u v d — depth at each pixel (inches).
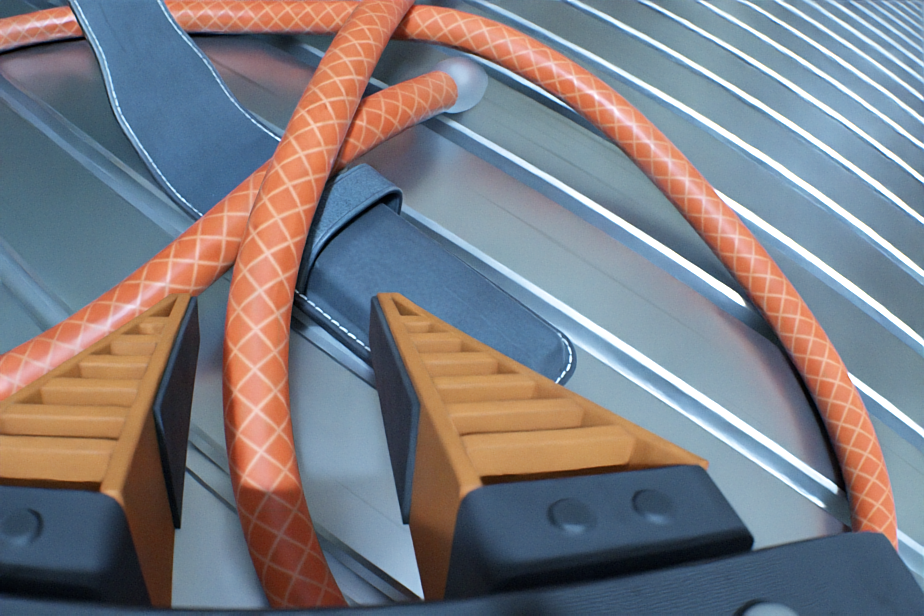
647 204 9.70
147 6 8.20
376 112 7.81
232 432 5.47
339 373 7.07
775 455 7.59
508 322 7.17
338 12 9.79
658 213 9.63
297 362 7.04
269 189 6.23
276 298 5.90
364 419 6.81
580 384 7.57
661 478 2.79
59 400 3.14
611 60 12.13
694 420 8.05
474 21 9.34
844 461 7.24
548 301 8.27
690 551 2.45
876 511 6.58
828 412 7.61
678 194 8.97
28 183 7.75
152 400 3.14
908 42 19.40
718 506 2.65
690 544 2.43
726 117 11.84
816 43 15.87
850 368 8.60
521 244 8.68
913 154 13.42
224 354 5.78
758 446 7.68
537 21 12.49
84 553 2.05
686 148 10.85
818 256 9.94
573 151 10.09
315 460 6.44
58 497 2.25
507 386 3.66
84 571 1.98
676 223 9.59
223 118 8.75
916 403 8.48
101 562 2.06
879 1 21.77
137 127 8.06
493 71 11.25
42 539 2.05
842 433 7.35
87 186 7.91
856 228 10.95
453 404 3.35
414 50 10.98
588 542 2.42
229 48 10.18
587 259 8.76
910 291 10.06
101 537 2.15
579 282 8.49
